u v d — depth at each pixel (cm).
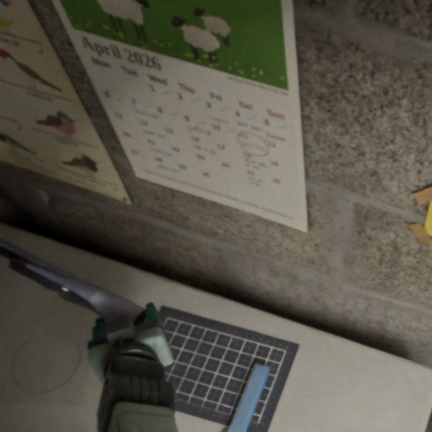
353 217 70.7
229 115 61.2
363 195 66.1
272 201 73.1
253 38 50.7
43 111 73.4
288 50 50.5
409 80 49.3
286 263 88.2
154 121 66.9
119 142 74.0
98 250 111.9
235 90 57.4
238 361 86.5
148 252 103.9
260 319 90.3
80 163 82.1
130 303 73.7
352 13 45.3
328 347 88.5
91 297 70.2
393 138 56.2
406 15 44.0
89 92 66.8
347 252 78.8
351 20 45.9
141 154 74.1
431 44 45.3
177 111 63.7
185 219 86.9
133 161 76.3
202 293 92.2
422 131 54.0
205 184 75.2
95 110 69.6
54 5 55.7
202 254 96.4
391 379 86.5
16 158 87.8
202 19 50.8
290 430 82.2
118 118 68.8
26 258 67.6
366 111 54.2
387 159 59.2
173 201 83.2
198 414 82.4
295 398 84.5
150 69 59.1
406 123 53.8
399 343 100.5
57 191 93.8
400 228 69.3
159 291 92.0
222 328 89.0
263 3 47.1
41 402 82.7
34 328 88.1
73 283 69.0
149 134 69.6
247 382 85.0
